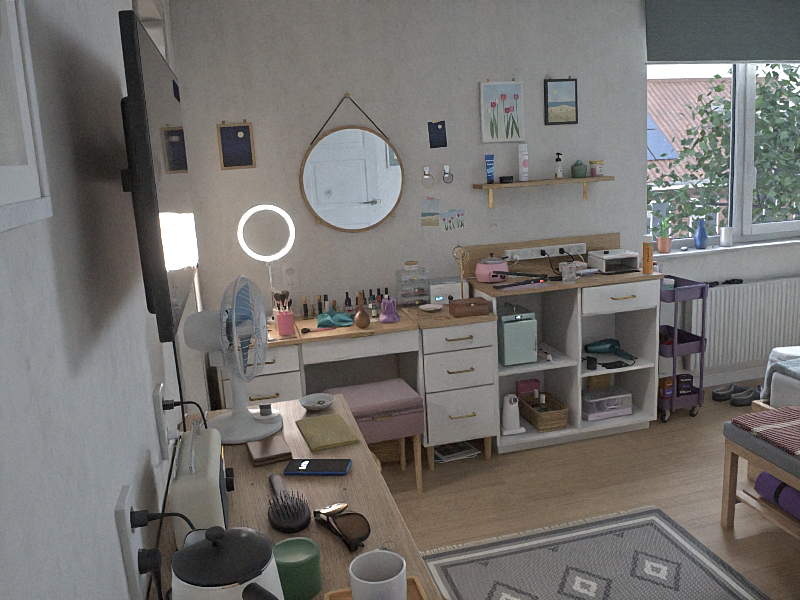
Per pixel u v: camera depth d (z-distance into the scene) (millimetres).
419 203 3618
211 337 1674
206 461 1226
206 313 1696
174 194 1162
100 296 1035
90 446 870
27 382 653
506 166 3693
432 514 2988
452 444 3648
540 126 3695
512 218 3758
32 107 680
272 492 1426
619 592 2367
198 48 3217
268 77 3318
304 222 3495
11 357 616
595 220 3880
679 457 3362
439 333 3227
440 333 3228
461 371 3251
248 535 842
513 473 3318
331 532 1260
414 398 3065
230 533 846
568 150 3760
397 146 3533
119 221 1272
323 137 3418
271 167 3404
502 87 3587
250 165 3362
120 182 1327
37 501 640
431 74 3503
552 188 3780
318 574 1079
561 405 3658
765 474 2621
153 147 914
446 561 2625
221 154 3320
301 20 3303
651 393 3682
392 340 3180
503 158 3680
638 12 3704
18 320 647
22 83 664
